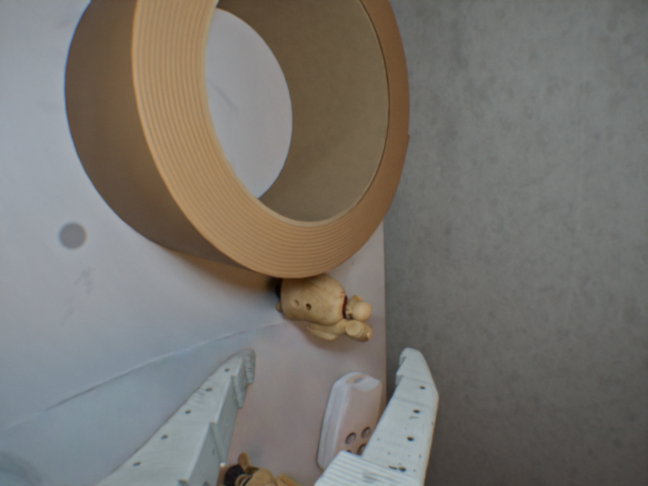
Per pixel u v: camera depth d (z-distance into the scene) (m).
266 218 0.105
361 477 0.071
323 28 0.137
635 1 0.146
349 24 0.131
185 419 0.102
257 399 0.181
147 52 0.075
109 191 0.108
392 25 0.137
